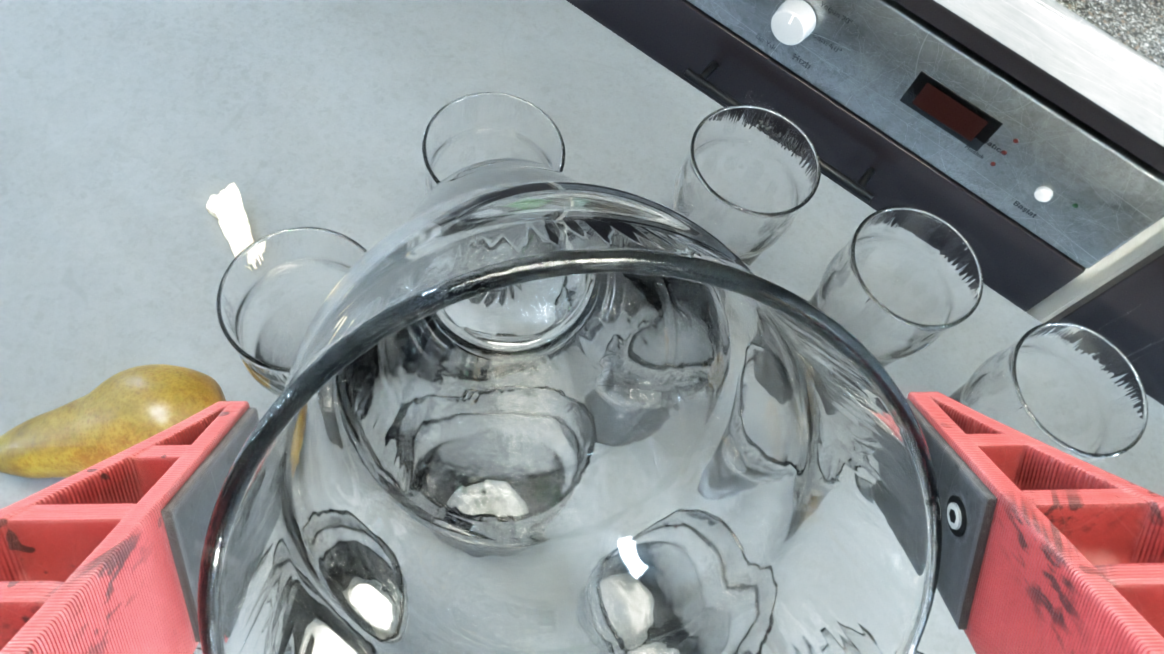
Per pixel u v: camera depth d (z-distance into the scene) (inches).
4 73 23.94
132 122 23.90
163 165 23.46
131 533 3.07
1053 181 26.74
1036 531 3.03
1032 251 29.19
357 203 23.91
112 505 3.25
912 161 29.66
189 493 3.43
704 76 31.69
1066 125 25.13
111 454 17.57
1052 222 27.84
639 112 27.00
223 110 24.56
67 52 24.58
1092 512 3.23
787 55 29.78
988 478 3.39
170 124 24.07
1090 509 3.22
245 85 25.06
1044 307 31.64
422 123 25.47
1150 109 21.91
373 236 23.53
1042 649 2.99
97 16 25.31
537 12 28.20
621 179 25.73
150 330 21.35
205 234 22.74
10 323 20.86
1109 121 24.23
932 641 21.04
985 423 3.85
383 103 25.57
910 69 27.09
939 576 3.76
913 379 24.28
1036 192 27.23
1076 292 30.23
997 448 3.68
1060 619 2.88
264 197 23.52
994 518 3.33
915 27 25.93
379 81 25.91
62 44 24.67
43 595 2.74
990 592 3.37
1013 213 28.56
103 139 23.52
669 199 25.69
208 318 21.73
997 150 27.19
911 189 30.59
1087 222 27.02
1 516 3.17
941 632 21.17
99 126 23.68
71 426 17.79
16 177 22.60
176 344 21.29
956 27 25.10
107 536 3.04
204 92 24.72
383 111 25.44
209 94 24.72
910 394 4.18
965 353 24.95
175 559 3.37
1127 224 26.19
